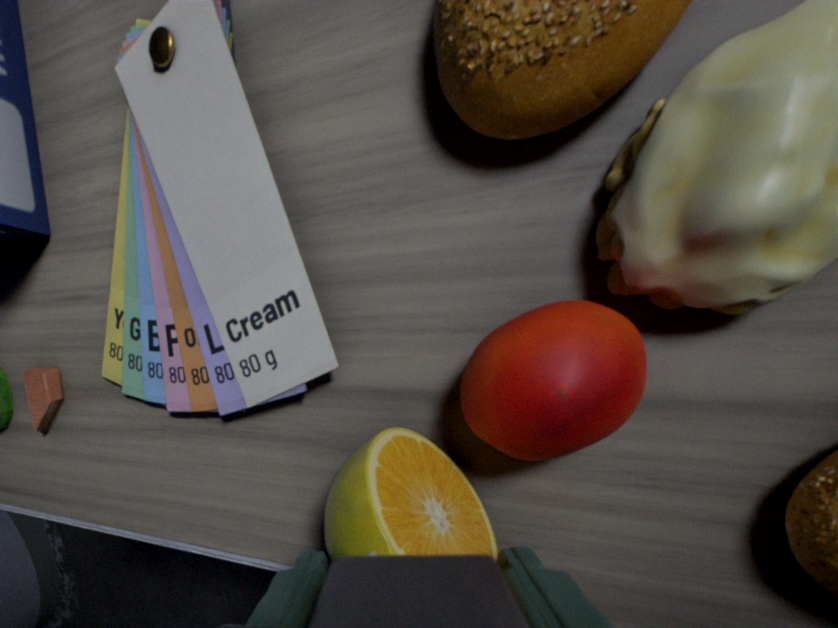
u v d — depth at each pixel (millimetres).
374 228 189
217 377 234
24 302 294
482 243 174
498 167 164
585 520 191
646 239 137
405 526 159
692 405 162
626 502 182
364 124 178
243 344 219
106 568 1773
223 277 212
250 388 225
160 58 188
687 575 181
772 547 166
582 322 137
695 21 133
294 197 199
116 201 239
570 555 198
